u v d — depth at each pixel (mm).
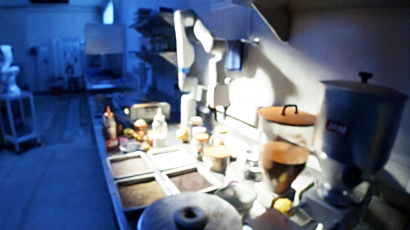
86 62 7332
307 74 822
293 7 744
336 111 405
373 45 586
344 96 386
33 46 6150
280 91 955
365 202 425
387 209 569
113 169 898
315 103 806
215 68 985
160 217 564
